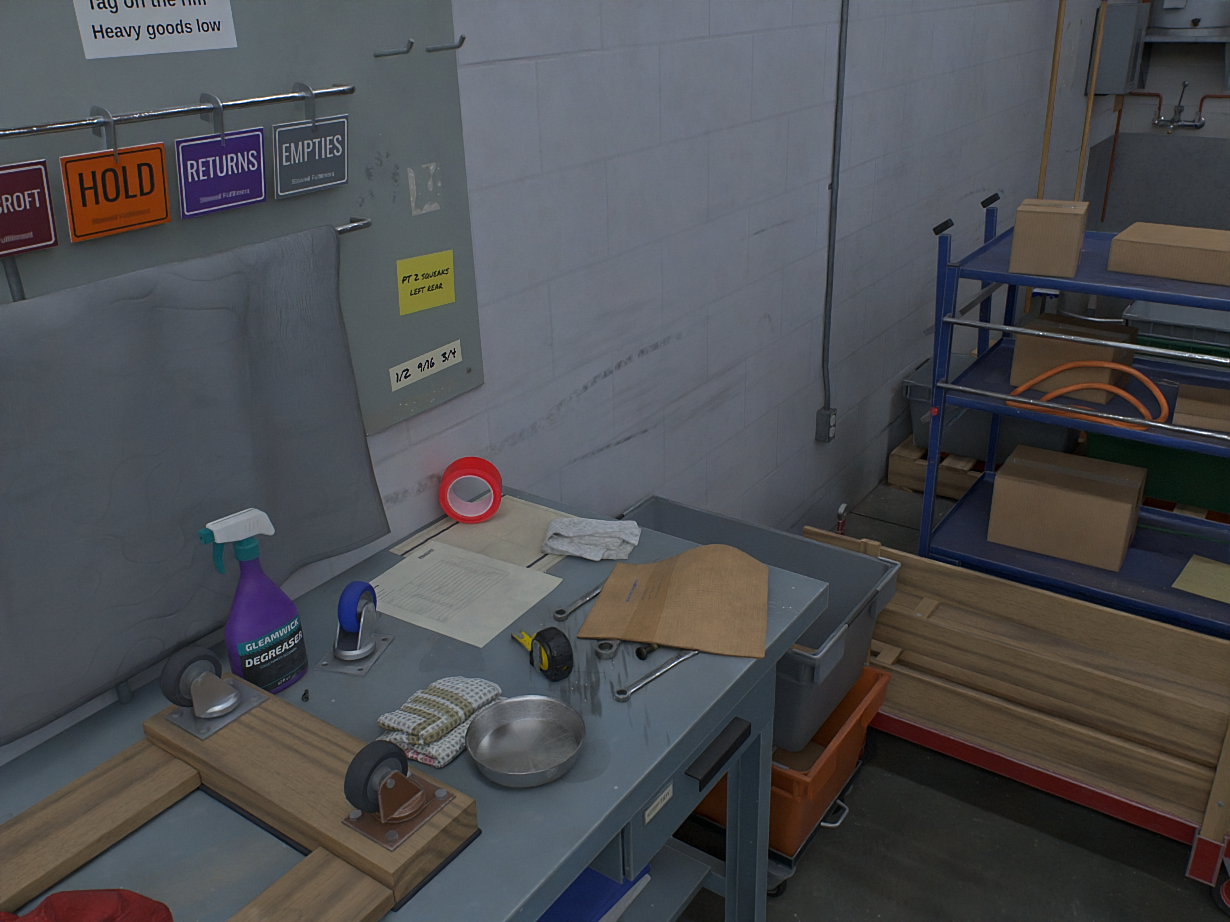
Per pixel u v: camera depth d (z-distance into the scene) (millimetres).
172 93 1327
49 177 1227
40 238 1195
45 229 1195
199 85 1355
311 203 1538
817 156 2919
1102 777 2160
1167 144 5928
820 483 3465
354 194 1599
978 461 3936
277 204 1490
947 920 2132
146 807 1233
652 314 2395
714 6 2331
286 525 1583
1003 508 3063
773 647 1555
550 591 1692
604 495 2393
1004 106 4218
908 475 3857
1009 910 2151
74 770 1336
